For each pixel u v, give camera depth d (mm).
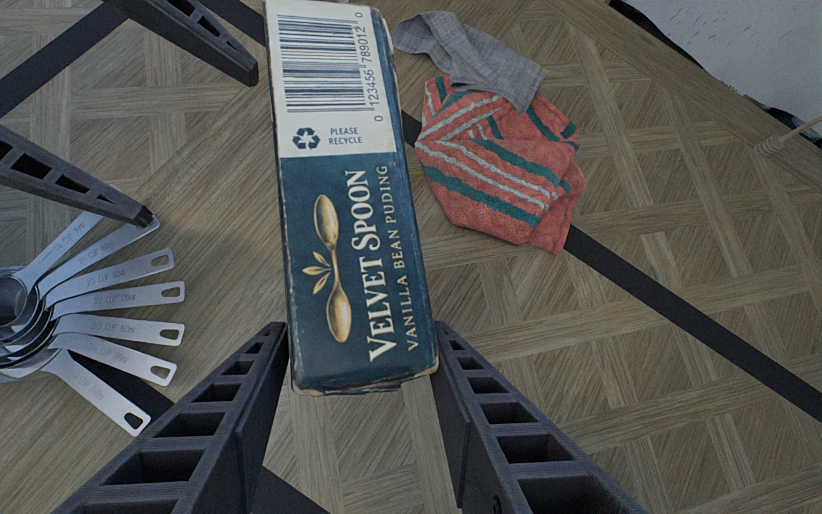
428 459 398
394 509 381
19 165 117
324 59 118
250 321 404
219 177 439
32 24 450
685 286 502
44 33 449
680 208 534
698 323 491
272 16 118
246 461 75
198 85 464
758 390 480
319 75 116
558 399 436
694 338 484
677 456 441
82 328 340
